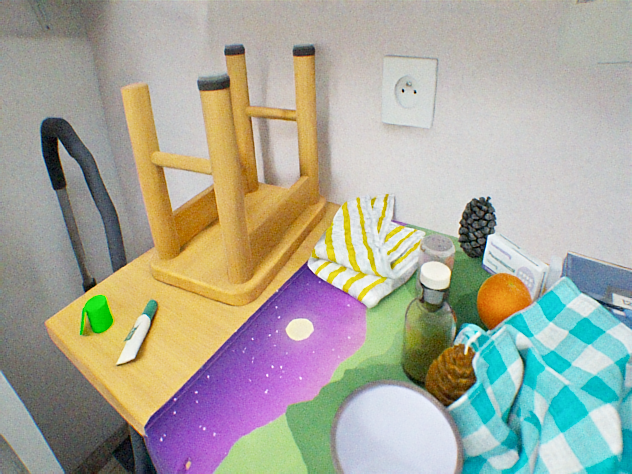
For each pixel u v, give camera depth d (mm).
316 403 363
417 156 582
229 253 464
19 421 647
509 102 483
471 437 284
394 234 558
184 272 506
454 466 239
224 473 306
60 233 1010
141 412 358
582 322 351
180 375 395
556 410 281
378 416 291
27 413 653
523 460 275
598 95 421
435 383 327
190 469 311
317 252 511
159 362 410
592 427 263
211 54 738
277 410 358
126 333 447
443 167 566
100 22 908
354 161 648
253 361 407
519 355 330
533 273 445
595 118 431
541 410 307
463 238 527
